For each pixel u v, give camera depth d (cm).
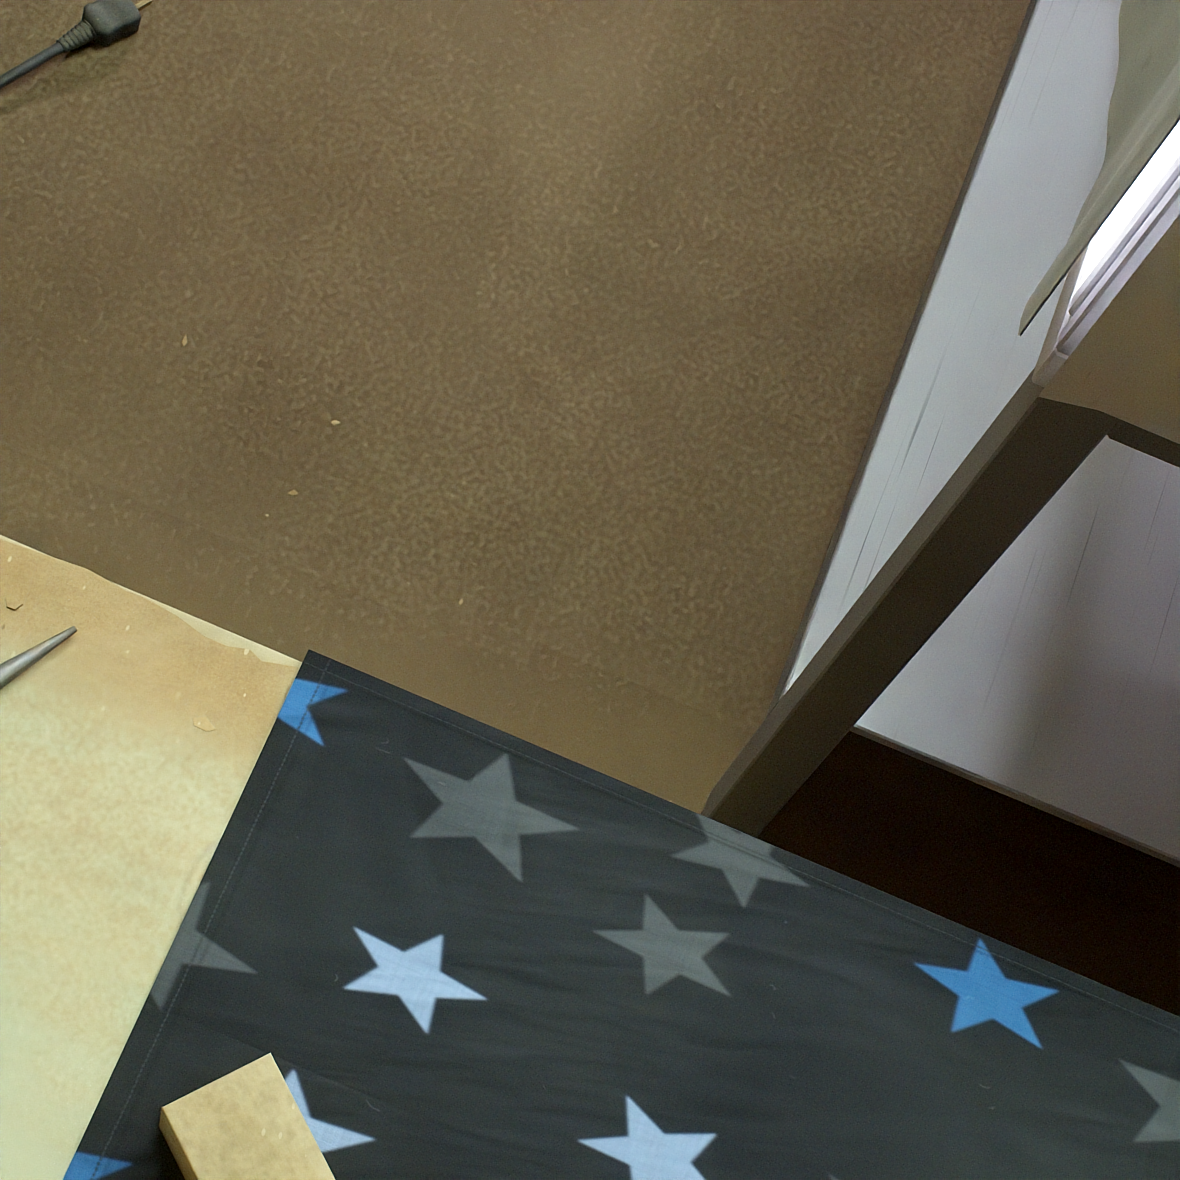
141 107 198.3
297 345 193.6
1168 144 115.9
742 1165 90.5
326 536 188.7
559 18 207.4
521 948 91.8
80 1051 88.2
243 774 92.5
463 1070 90.0
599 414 195.8
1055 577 171.6
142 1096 87.8
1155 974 187.6
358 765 93.2
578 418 195.4
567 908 92.6
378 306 195.9
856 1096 92.0
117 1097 87.7
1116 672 169.9
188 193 196.5
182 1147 83.7
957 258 178.9
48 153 195.7
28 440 187.4
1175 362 105.8
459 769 93.8
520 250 199.5
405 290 196.7
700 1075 91.3
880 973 93.7
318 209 197.8
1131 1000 95.0
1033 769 166.5
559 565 190.9
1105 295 106.1
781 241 203.7
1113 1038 94.4
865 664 148.0
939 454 173.4
